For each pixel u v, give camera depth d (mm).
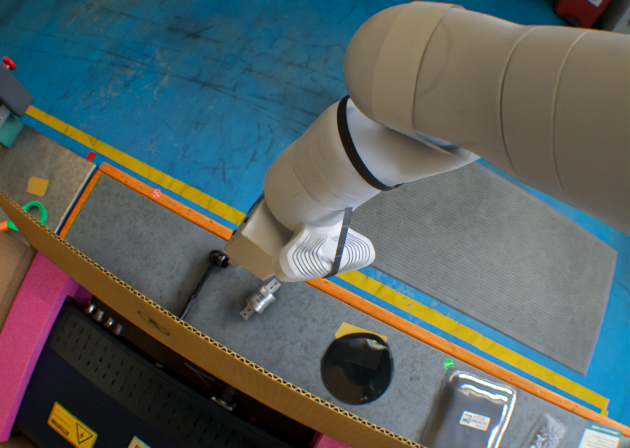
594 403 1248
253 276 580
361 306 564
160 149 1595
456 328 1370
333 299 568
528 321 1359
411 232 1465
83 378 478
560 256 1418
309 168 287
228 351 294
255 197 1523
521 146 126
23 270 488
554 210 1470
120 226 607
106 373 479
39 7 1961
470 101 144
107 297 406
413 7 174
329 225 338
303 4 1793
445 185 1511
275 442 454
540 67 109
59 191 629
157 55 1738
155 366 482
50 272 493
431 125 168
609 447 474
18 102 596
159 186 1550
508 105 125
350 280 1431
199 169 1563
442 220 1473
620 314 1340
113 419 463
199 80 1681
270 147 1576
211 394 508
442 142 216
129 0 1879
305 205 313
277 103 1631
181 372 542
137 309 354
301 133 1589
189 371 542
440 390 527
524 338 1342
